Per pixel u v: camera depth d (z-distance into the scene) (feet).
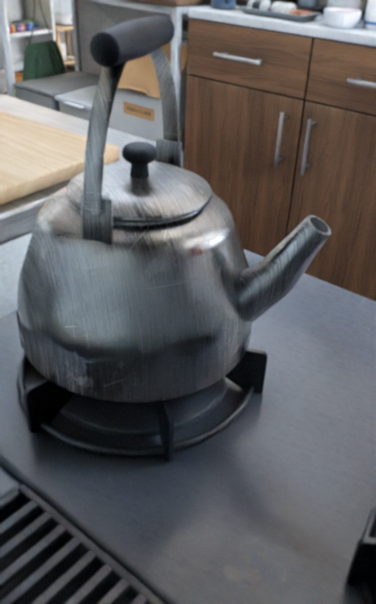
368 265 5.912
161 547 1.127
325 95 5.473
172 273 1.159
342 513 1.208
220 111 6.304
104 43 0.996
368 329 1.765
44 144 2.266
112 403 1.435
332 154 5.670
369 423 1.431
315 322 1.785
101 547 1.129
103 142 1.053
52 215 1.233
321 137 5.672
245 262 1.351
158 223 1.179
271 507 1.214
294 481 1.273
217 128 6.421
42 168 2.052
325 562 1.114
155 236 1.161
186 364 1.228
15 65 15.094
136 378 1.212
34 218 1.946
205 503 1.216
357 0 5.510
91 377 1.222
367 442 1.378
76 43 9.119
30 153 2.175
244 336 1.352
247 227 6.717
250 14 5.791
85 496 1.220
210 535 1.154
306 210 6.117
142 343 1.176
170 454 1.281
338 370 1.597
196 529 1.164
